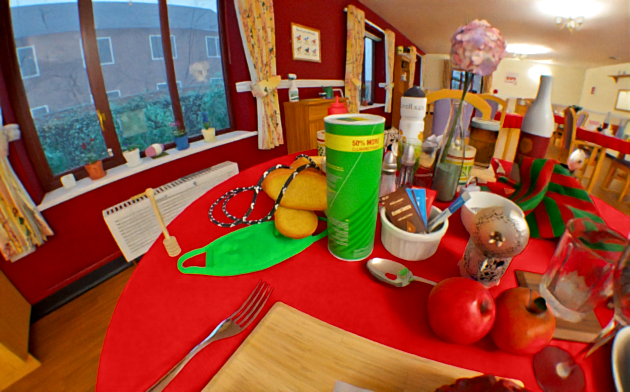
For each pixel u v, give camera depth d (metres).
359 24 2.632
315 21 2.146
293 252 0.290
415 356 0.153
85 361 0.588
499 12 2.383
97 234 1.002
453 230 0.320
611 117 3.079
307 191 0.322
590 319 0.133
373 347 0.162
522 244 0.150
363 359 0.153
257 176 0.558
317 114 2.086
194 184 1.395
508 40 3.676
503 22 2.733
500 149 3.447
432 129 1.259
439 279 0.237
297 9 1.889
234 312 0.208
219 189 0.493
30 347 0.532
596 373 0.093
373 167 0.223
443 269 0.250
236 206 0.419
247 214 0.341
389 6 2.897
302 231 0.276
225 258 0.269
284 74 2.009
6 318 0.432
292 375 0.143
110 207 1.054
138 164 1.190
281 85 1.993
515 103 5.952
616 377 0.074
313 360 0.155
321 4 2.141
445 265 0.256
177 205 1.323
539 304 0.123
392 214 0.298
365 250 0.272
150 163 1.203
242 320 0.200
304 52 2.134
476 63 0.256
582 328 0.129
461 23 3.255
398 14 3.240
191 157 1.465
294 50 2.012
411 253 0.265
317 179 0.309
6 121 0.519
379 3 2.802
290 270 0.267
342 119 0.228
